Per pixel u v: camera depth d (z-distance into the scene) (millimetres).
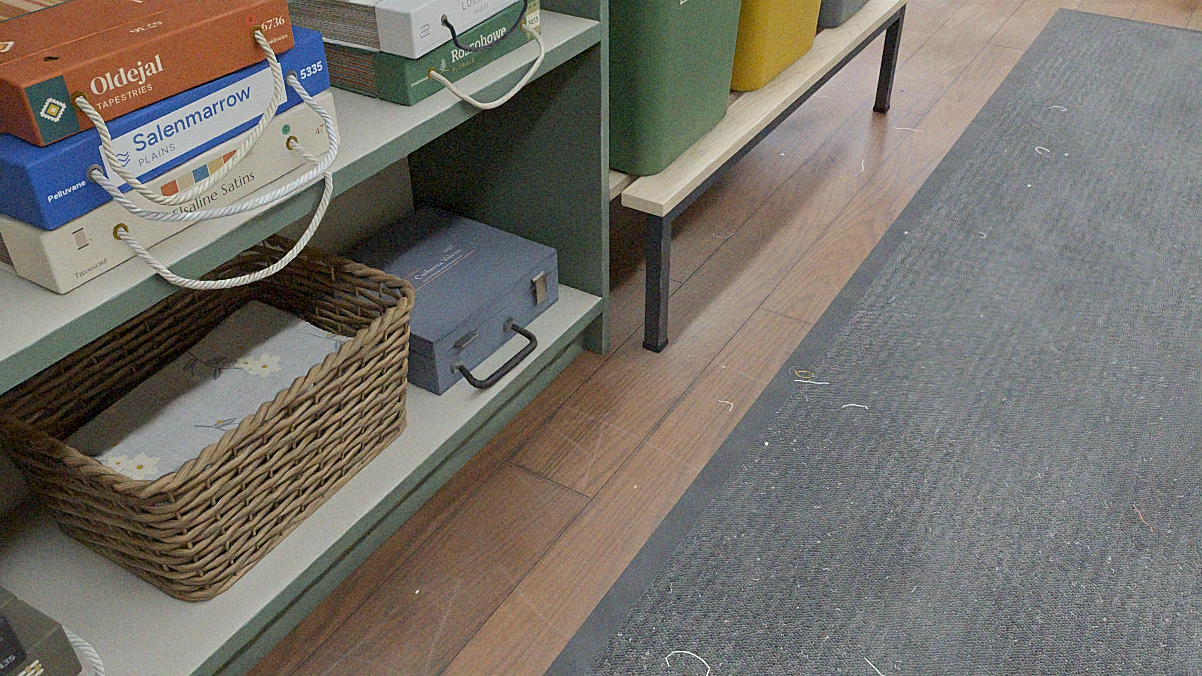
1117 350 1435
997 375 1391
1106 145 1947
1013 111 2072
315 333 1132
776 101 1542
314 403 1056
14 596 828
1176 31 2428
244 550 983
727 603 1086
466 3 991
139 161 735
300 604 1065
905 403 1345
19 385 1033
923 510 1192
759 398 1361
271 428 943
